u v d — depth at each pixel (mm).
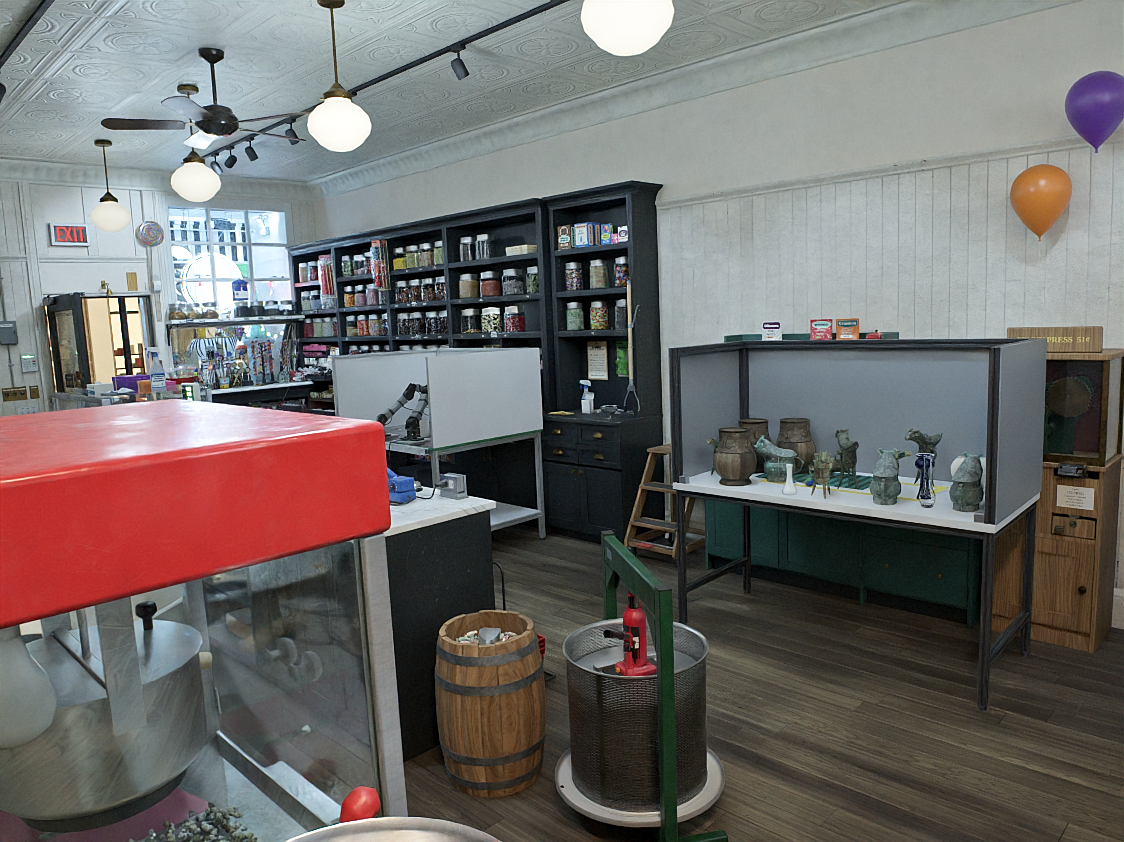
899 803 2640
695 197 5338
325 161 7591
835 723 3178
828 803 2664
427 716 3102
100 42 4170
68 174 7118
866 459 4127
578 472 5760
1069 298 3907
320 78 5020
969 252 4208
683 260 5504
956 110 4159
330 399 8364
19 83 4744
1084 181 3797
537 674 2823
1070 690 3327
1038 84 3877
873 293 4603
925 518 3263
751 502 3844
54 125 5743
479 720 2722
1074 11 3728
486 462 6614
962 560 4002
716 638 4065
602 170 5906
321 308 8599
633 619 2577
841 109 4592
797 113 4784
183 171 4971
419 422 5734
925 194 4327
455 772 2819
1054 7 3782
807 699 3384
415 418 5541
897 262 4483
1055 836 2424
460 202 7094
